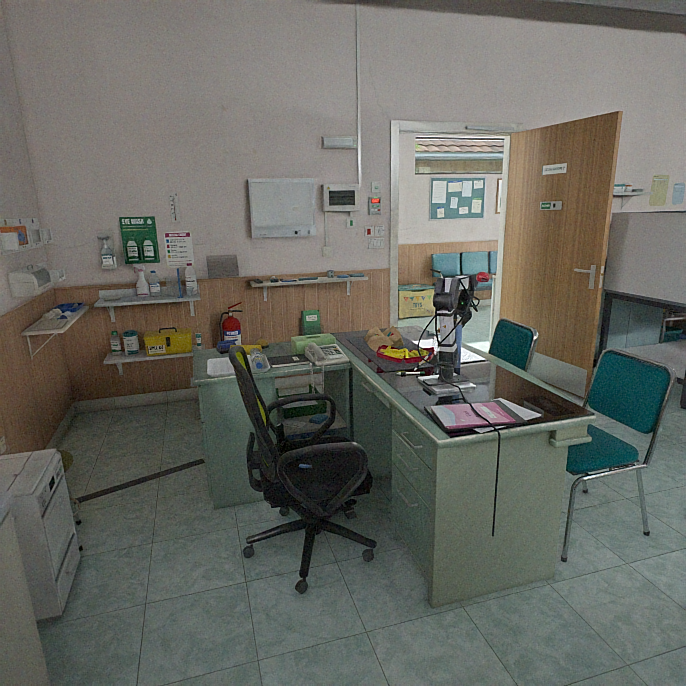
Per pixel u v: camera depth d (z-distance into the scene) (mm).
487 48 4160
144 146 3632
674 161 4973
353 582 2101
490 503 1900
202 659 1755
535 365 4452
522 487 1926
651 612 1912
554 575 2114
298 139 3920
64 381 3726
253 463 2101
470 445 1805
